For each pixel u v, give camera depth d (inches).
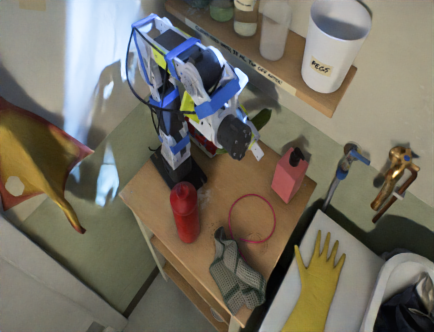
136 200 38.15
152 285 65.98
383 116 27.68
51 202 30.56
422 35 21.84
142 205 37.82
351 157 30.66
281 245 35.51
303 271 33.59
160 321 62.55
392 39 23.38
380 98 26.87
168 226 36.51
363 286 33.37
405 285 28.75
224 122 21.91
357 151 31.74
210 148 40.62
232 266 33.21
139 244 52.55
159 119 30.61
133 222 47.25
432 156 26.63
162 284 66.10
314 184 39.50
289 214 37.42
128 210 44.36
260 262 34.53
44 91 24.67
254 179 39.78
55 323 44.79
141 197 38.36
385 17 22.83
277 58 26.93
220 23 29.28
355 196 36.28
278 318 31.72
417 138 26.63
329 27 24.99
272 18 29.90
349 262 34.63
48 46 23.33
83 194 34.25
